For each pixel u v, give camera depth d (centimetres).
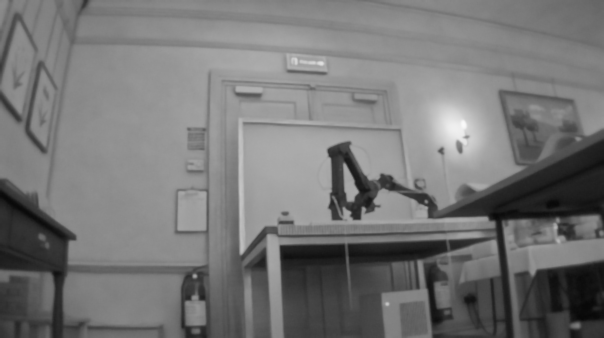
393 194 323.8
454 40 425.1
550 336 251.0
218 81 351.0
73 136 311.0
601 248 266.1
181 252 302.5
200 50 358.7
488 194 108.7
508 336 112.4
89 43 337.8
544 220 293.8
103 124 319.4
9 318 153.2
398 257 301.9
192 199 315.0
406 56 405.8
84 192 299.9
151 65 344.3
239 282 305.2
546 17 413.2
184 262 300.2
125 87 333.1
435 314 313.5
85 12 345.2
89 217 295.1
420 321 220.1
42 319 156.7
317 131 326.0
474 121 399.2
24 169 248.4
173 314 287.3
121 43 344.0
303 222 300.5
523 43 446.2
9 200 102.1
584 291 394.1
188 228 307.2
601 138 72.8
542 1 388.1
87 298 277.0
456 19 416.5
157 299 288.1
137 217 303.3
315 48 381.4
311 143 321.6
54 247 141.5
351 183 318.6
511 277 210.5
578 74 464.2
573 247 261.7
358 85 379.9
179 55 352.8
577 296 397.2
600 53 470.2
